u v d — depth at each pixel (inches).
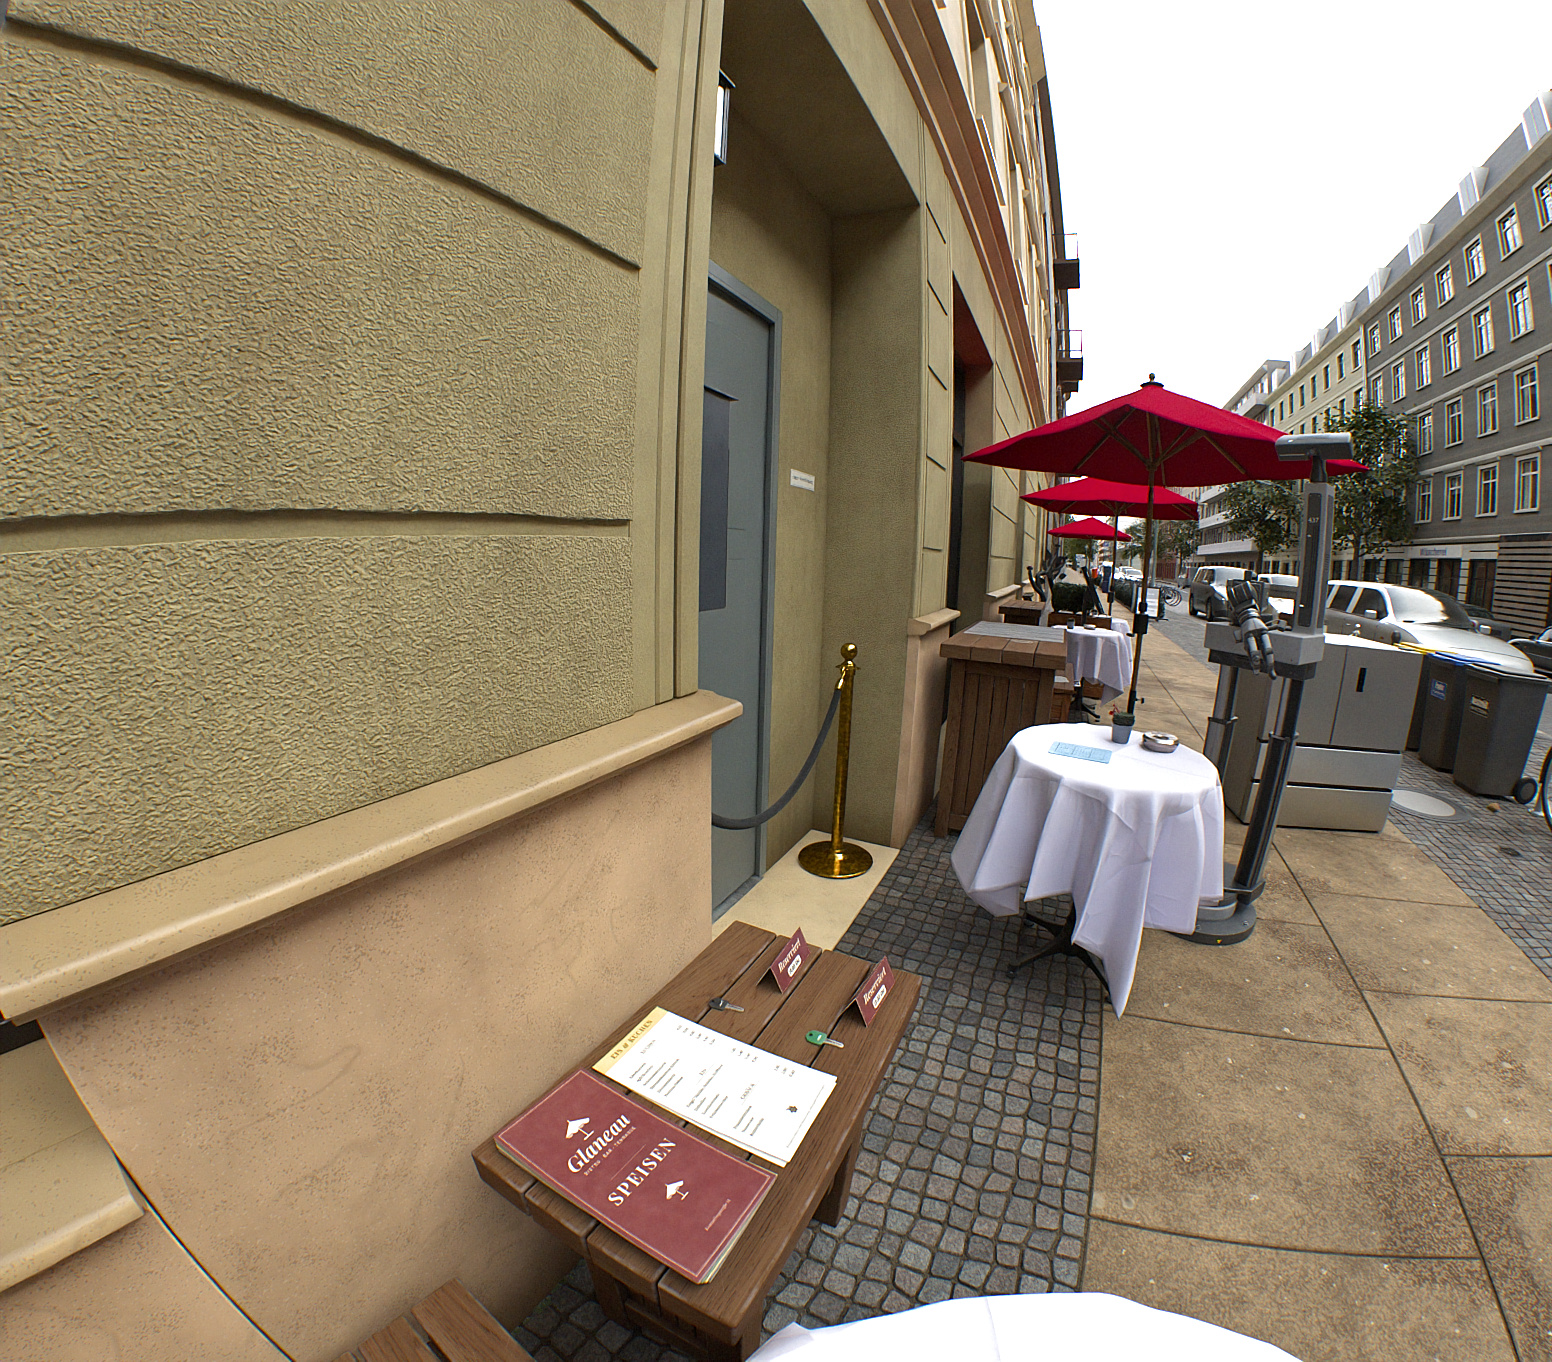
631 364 31.46
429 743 23.36
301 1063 16.81
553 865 29.13
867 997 32.20
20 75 5.52
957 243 108.49
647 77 27.48
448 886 23.39
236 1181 13.54
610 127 26.17
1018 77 298.79
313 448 17.44
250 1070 14.97
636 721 34.85
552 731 29.81
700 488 39.14
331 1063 17.94
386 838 19.32
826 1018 32.00
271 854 16.62
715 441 41.36
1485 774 98.30
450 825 21.47
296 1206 15.43
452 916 23.59
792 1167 21.93
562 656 29.94
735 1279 16.49
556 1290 28.98
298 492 17.24
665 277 33.19
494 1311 24.23
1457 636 185.09
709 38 31.50
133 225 10.22
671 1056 28.51
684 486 37.56
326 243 15.89
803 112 60.92
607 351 29.65
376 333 18.58
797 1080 27.14
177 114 9.95
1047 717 93.19
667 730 34.44
